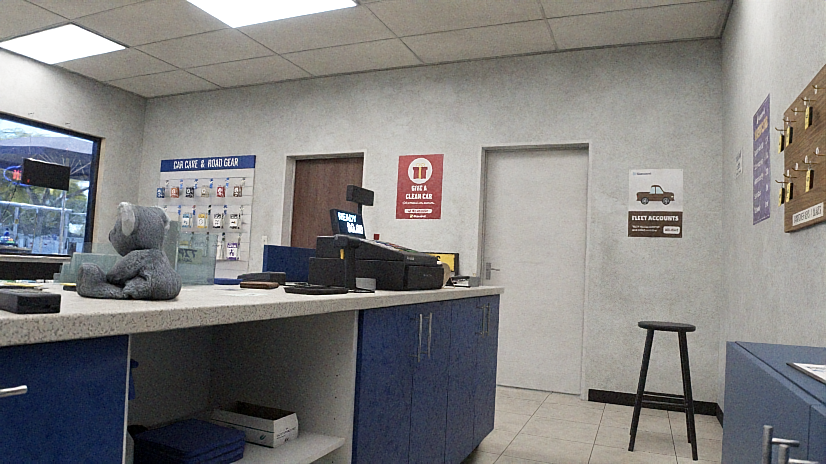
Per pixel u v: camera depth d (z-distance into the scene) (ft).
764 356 3.520
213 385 5.810
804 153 6.125
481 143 15.702
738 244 10.767
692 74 13.590
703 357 13.041
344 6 12.829
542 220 15.366
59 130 18.319
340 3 12.685
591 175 14.422
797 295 6.521
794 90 6.783
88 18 13.972
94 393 2.616
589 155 14.478
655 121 13.874
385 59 16.238
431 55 15.756
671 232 13.536
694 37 13.475
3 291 2.392
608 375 13.886
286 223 18.500
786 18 7.128
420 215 16.286
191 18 13.866
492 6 12.574
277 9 13.113
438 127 16.269
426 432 6.832
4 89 16.291
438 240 16.009
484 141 15.670
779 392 2.657
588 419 12.221
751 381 3.347
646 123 13.959
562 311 14.966
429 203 16.200
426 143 16.386
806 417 2.197
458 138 15.992
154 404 5.155
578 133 14.633
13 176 127.596
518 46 14.780
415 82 16.681
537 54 15.213
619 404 13.714
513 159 15.824
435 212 16.103
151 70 17.966
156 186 20.767
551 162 15.382
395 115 16.870
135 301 3.249
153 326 2.868
